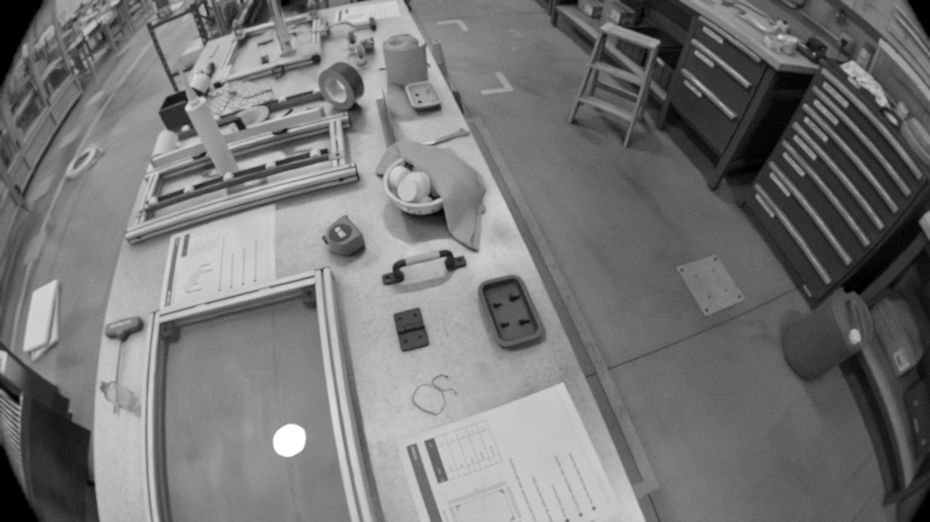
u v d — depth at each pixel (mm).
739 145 1800
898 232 1186
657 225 1925
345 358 637
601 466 542
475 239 780
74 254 1767
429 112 1029
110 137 2480
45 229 1896
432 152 824
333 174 845
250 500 493
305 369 622
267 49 1320
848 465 1163
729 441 1304
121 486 462
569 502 513
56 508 419
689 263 1787
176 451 520
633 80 2028
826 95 1250
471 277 732
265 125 884
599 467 541
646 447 1314
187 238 778
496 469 542
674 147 2308
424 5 3603
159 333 618
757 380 1444
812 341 1323
